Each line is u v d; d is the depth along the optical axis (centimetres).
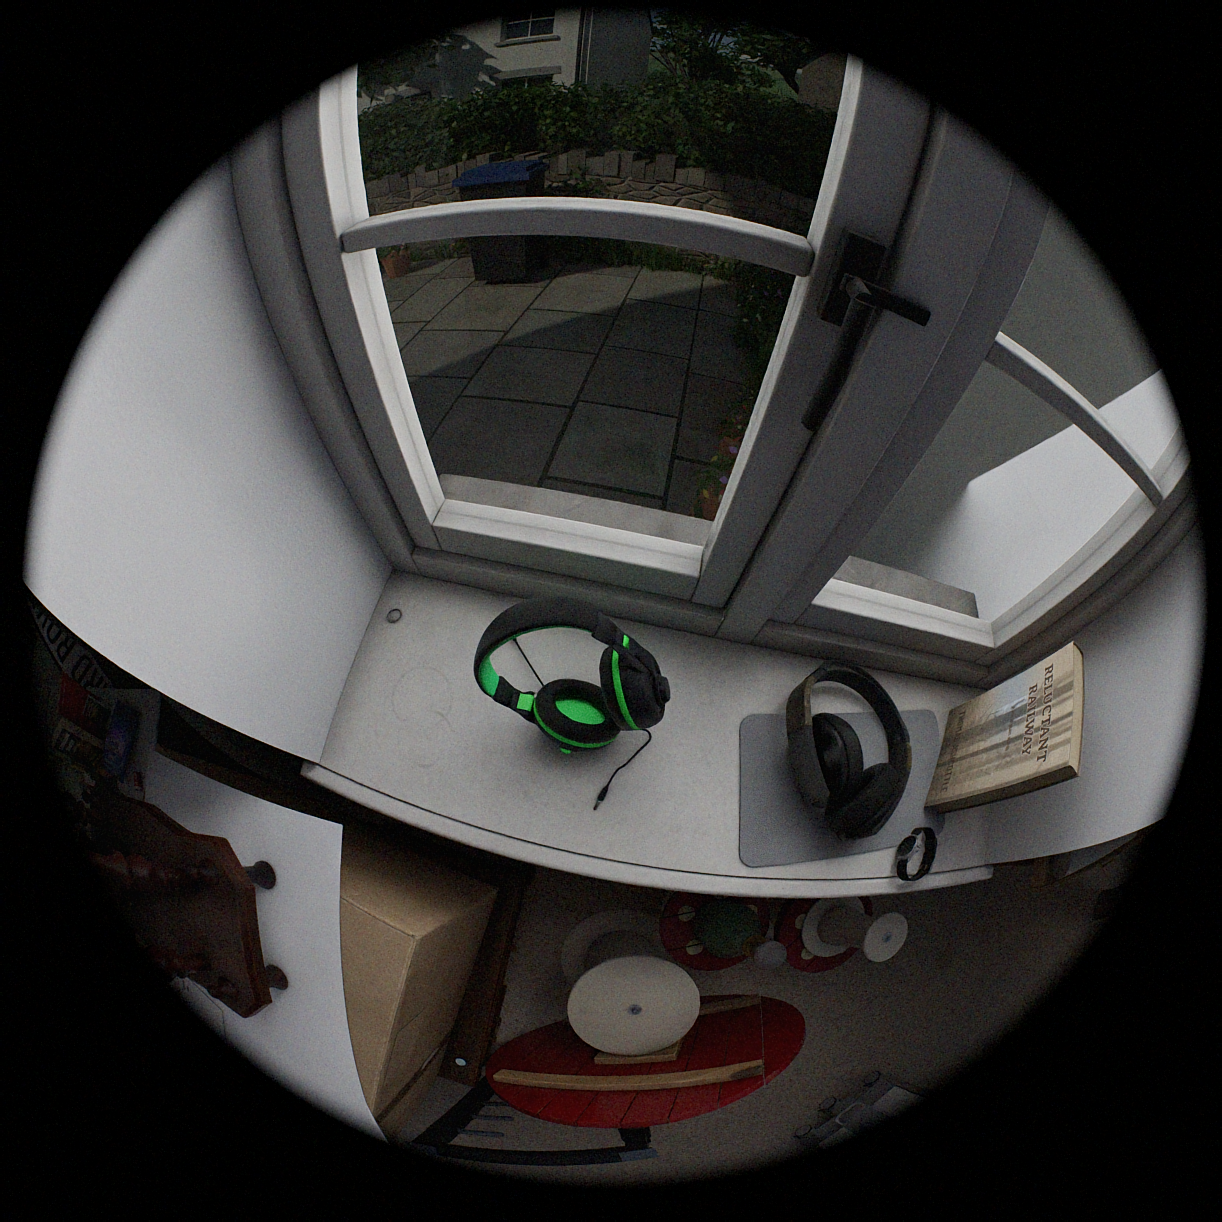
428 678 55.1
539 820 47.9
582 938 105.8
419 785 48.5
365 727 51.1
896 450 29.6
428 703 53.5
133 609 19.0
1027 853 35.6
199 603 26.8
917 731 54.2
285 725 41.0
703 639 59.9
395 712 52.5
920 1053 70.9
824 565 44.2
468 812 47.6
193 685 26.5
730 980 101.3
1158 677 20.3
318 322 27.6
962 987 85.9
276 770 82.4
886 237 16.1
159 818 26.6
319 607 46.0
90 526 13.4
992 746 41.0
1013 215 9.9
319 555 44.3
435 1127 28.0
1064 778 27.3
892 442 29.1
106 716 61.3
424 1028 41.2
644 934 107.1
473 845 46.0
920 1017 82.7
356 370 32.5
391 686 54.1
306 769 47.3
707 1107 35.4
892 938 62.2
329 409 35.2
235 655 32.3
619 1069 55.6
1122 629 28.9
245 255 18.8
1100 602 31.8
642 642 59.3
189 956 17.0
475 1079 53.6
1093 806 26.4
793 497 35.6
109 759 52.8
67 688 47.9
